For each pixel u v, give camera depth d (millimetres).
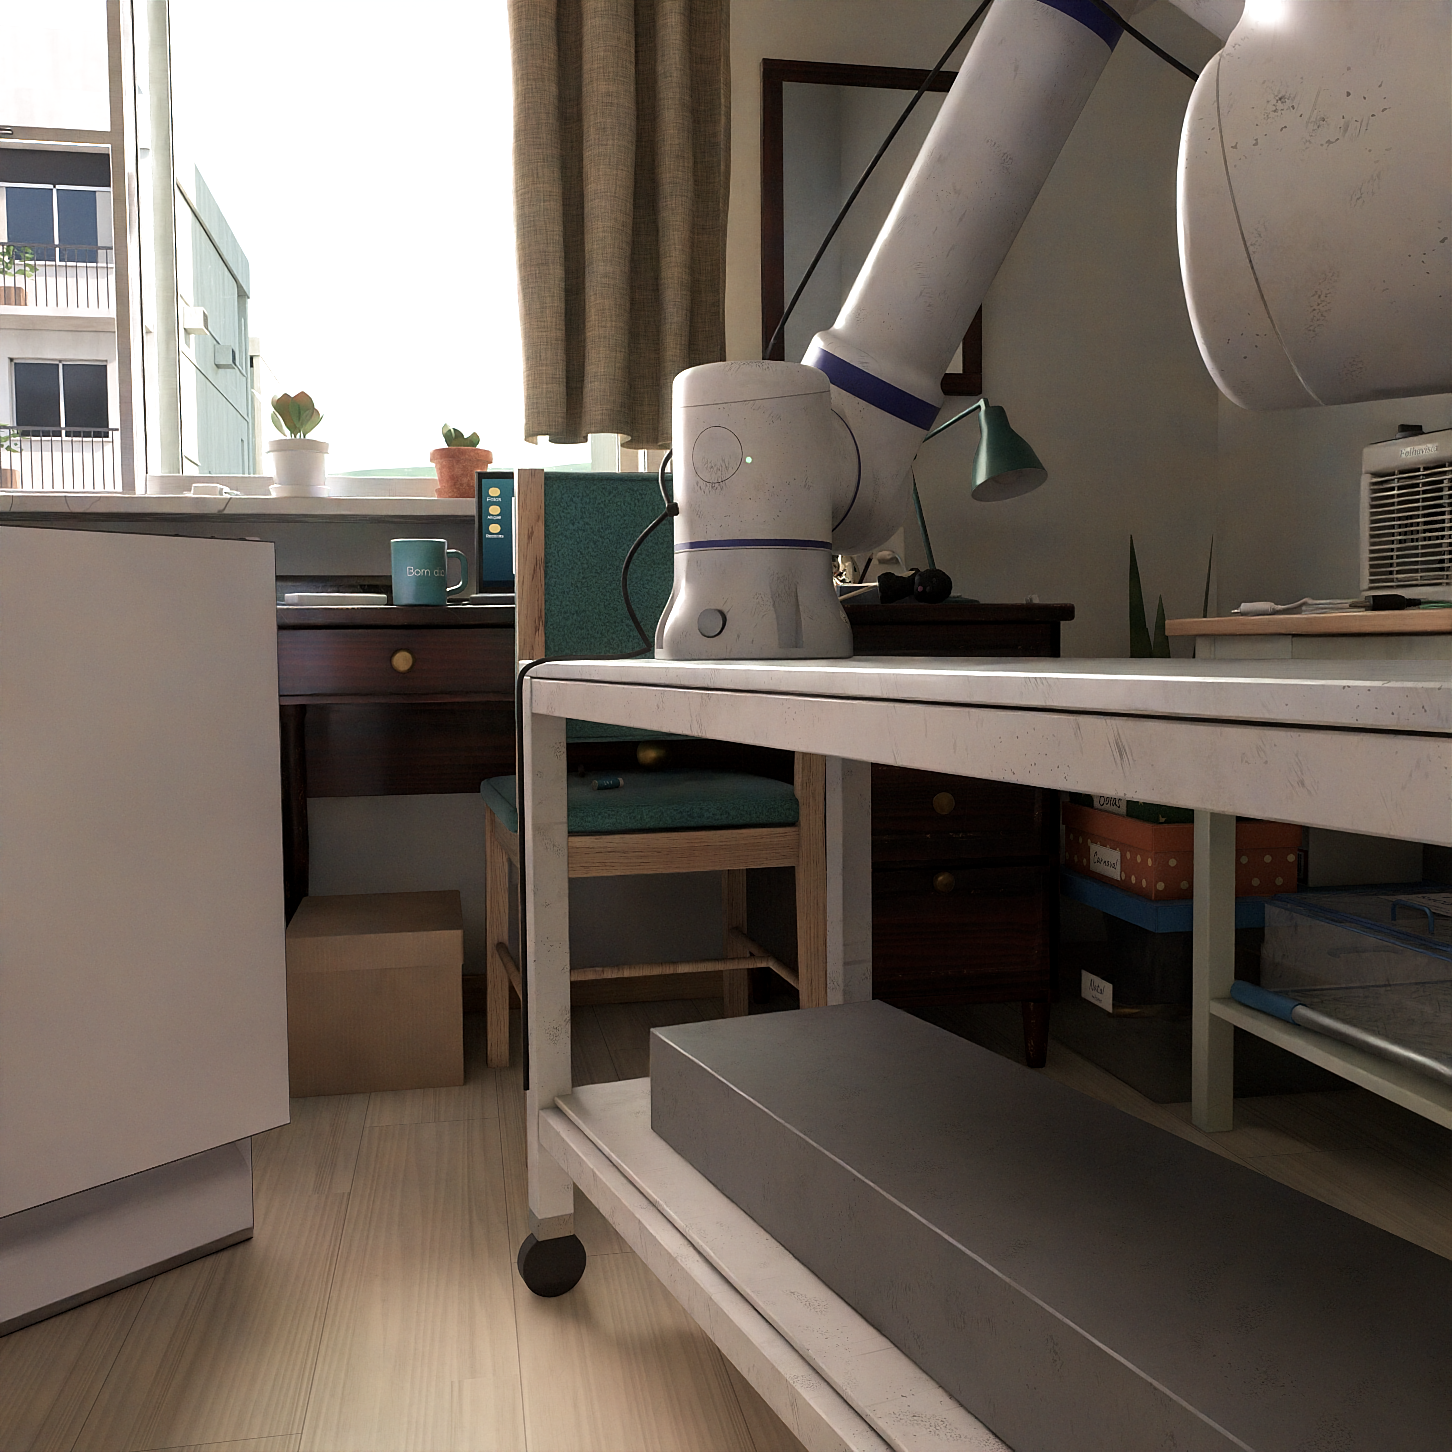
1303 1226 876
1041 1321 778
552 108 2312
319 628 2196
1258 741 522
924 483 2767
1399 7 507
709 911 2728
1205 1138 1930
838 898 1595
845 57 2695
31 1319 1426
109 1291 1493
